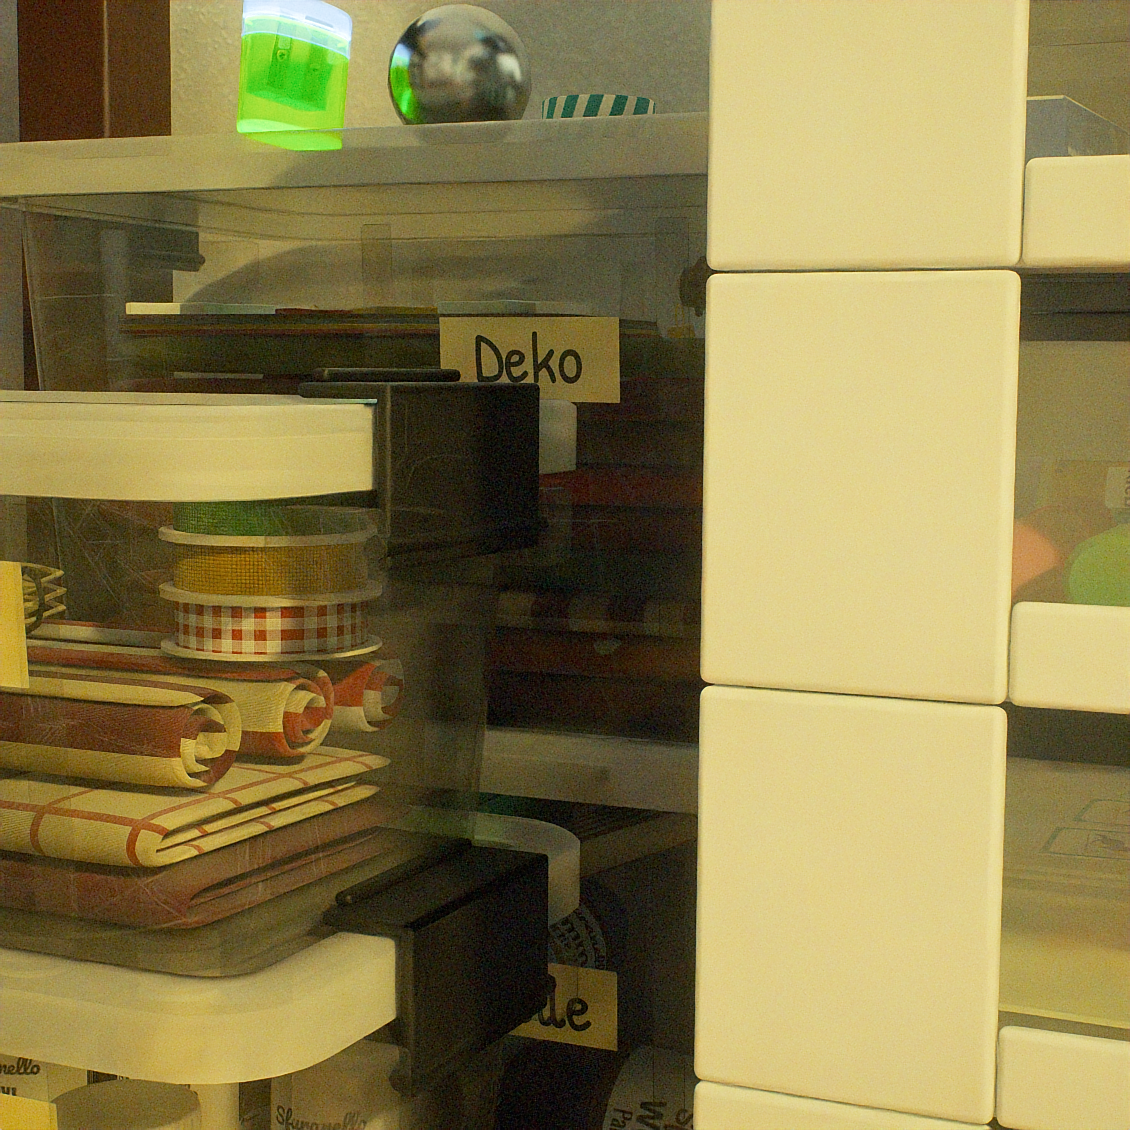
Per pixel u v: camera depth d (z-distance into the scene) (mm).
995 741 379
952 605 379
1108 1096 376
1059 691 373
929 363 377
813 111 382
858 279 381
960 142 371
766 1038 403
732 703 399
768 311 389
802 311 386
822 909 395
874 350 381
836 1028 396
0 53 1154
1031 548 427
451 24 738
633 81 999
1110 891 634
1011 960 446
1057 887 641
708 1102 409
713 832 403
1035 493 584
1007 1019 627
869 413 383
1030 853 539
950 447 377
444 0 1037
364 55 1058
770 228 387
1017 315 372
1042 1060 381
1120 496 574
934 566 380
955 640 380
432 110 742
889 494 382
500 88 741
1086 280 621
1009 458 374
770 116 385
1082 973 437
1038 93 622
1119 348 618
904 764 386
